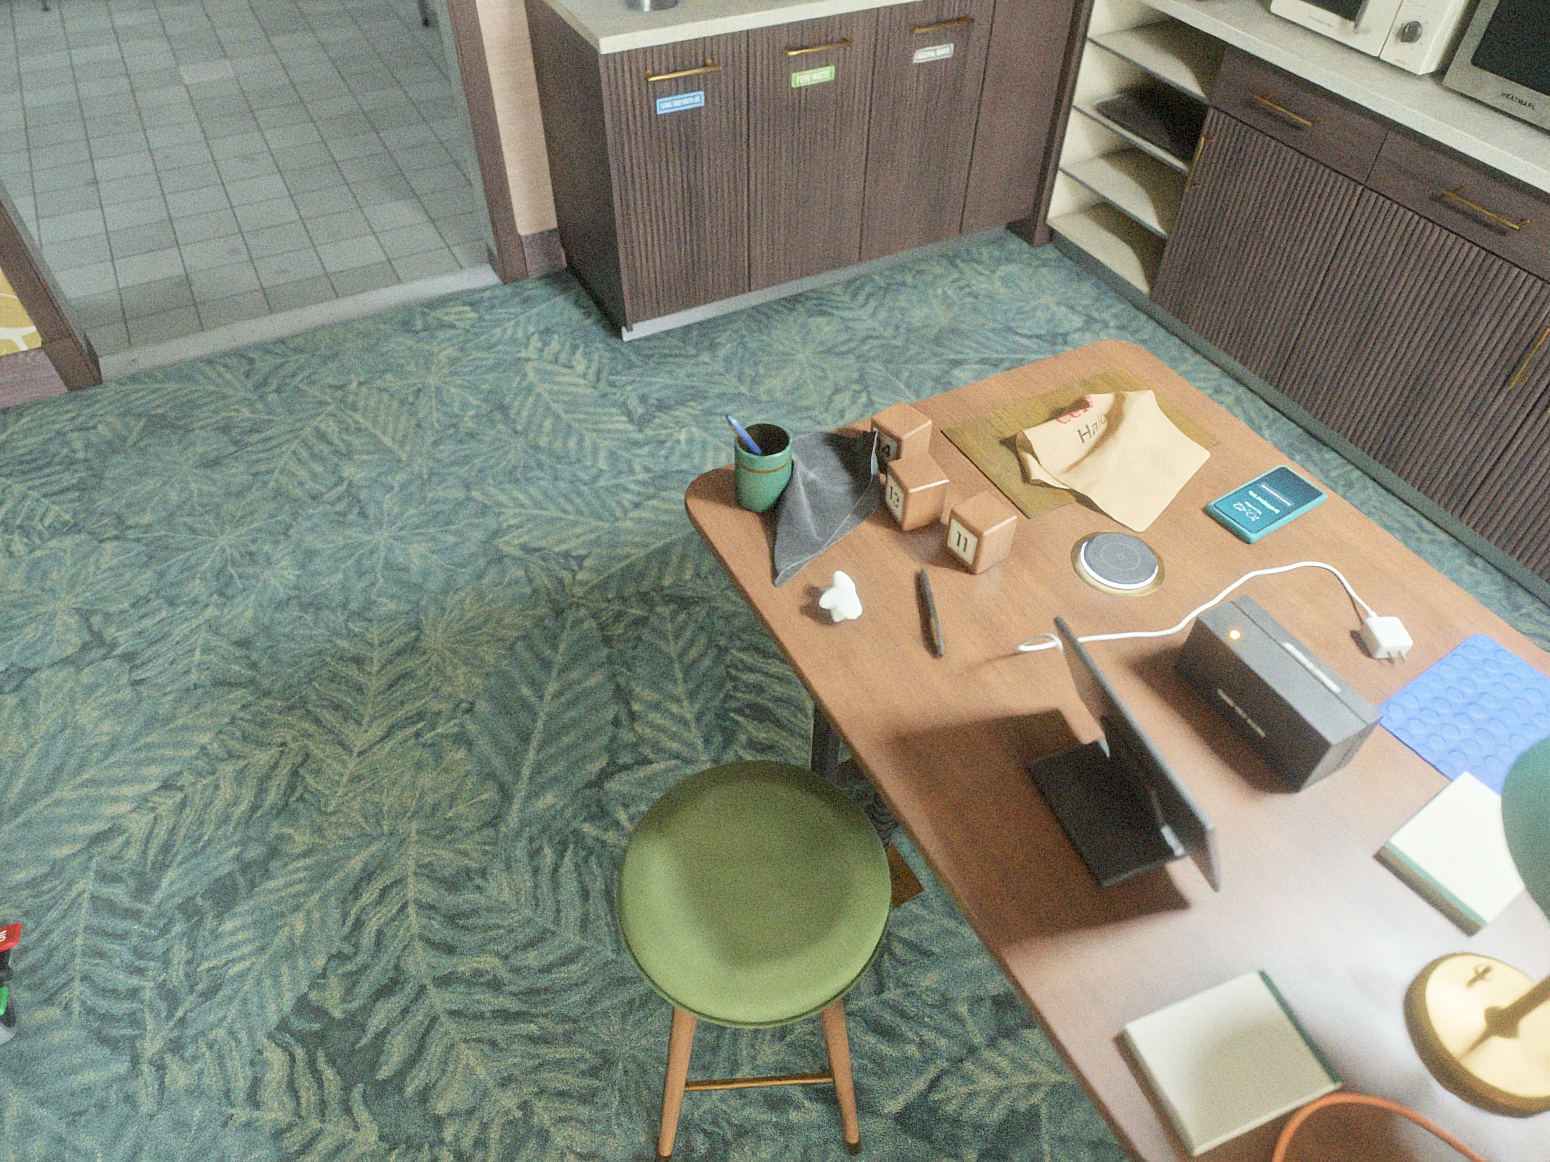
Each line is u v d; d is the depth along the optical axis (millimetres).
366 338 3158
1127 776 1048
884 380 3083
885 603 1261
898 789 1083
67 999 1794
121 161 3897
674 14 2570
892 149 3110
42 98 4252
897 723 1140
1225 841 1052
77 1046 1742
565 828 2044
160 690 2244
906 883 1978
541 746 2173
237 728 2183
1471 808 1064
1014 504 1388
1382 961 970
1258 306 2886
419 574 2497
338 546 2554
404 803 2072
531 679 2291
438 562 2526
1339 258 2621
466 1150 1651
